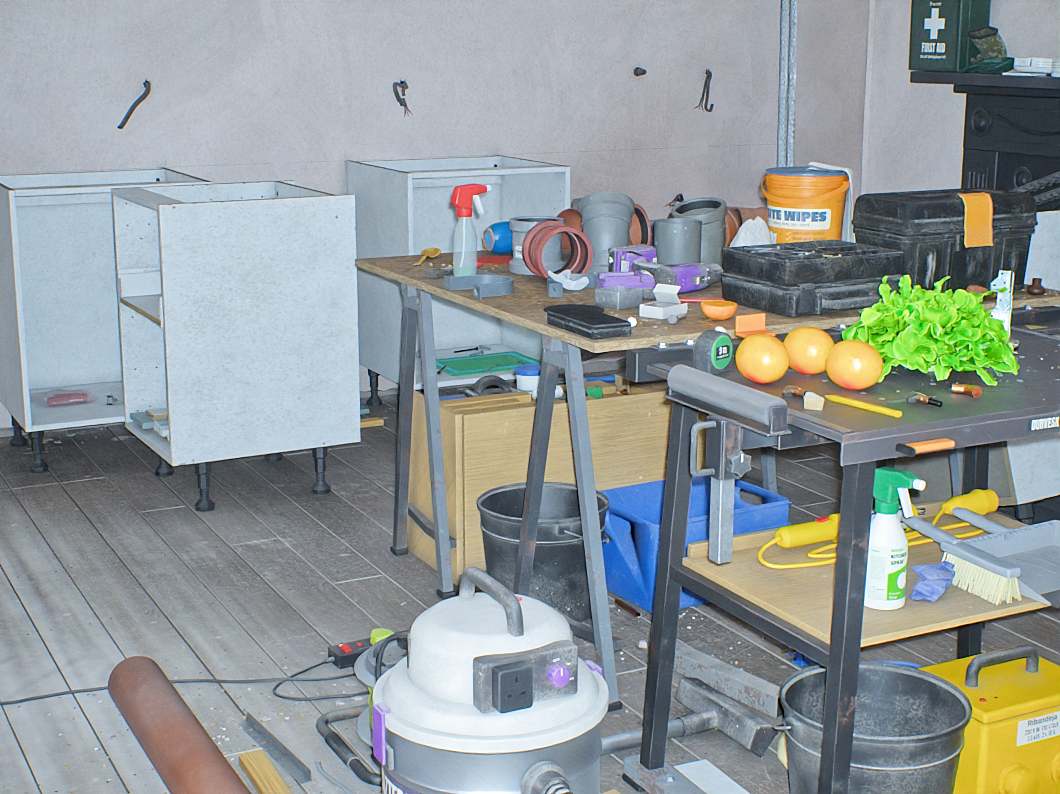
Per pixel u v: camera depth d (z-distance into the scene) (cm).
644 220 403.8
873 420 227.8
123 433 531.4
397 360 536.0
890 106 529.8
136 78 521.8
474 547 385.4
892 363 252.5
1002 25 480.6
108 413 488.0
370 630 358.1
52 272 516.2
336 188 561.4
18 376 474.3
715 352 256.5
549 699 226.7
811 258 324.4
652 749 280.7
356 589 384.1
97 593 381.1
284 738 303.7
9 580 390.8
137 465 492.7
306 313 446.4
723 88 627.2
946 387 248.9
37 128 510.6
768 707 313.8
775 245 341.2
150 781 286.3
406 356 387.6
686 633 356.8
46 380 522.3
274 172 549.8
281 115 546.9
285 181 486.2
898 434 224.5
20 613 368.1
